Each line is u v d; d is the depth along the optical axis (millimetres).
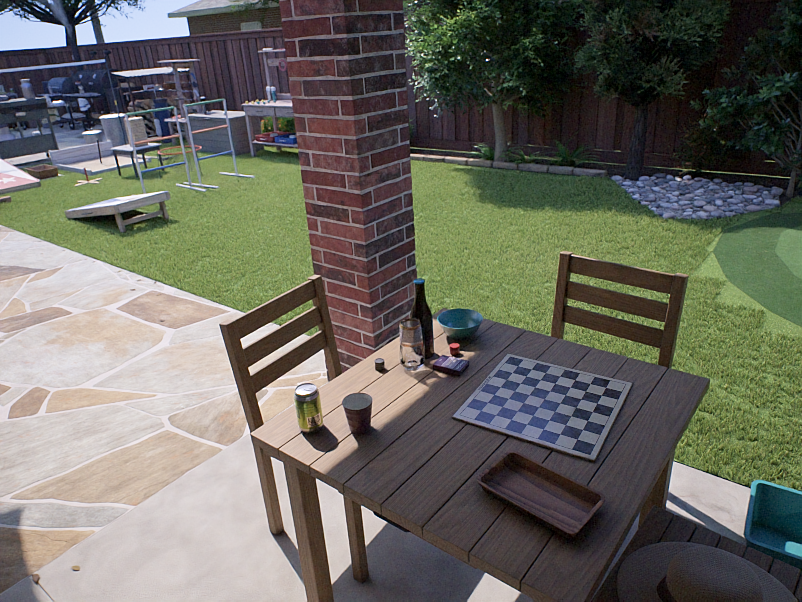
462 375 1754
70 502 2451
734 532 2094
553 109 7642
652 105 6890
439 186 6827
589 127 7435
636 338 2170
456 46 6619
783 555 1814
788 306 3594
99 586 2054
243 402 1995
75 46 13175
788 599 1350
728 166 6620
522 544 1174
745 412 2706
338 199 2618
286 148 9793
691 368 3066
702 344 3278
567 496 1281
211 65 11587
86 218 6497
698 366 3079
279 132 9440
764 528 2098
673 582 1324
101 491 2497
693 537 1528
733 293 3837
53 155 9392
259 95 11032
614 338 3353
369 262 2665
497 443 1460
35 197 7668
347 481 1375
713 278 4069
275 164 8599
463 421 1545
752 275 4029
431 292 4139
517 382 1687
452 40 6134
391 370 1805
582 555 1141
